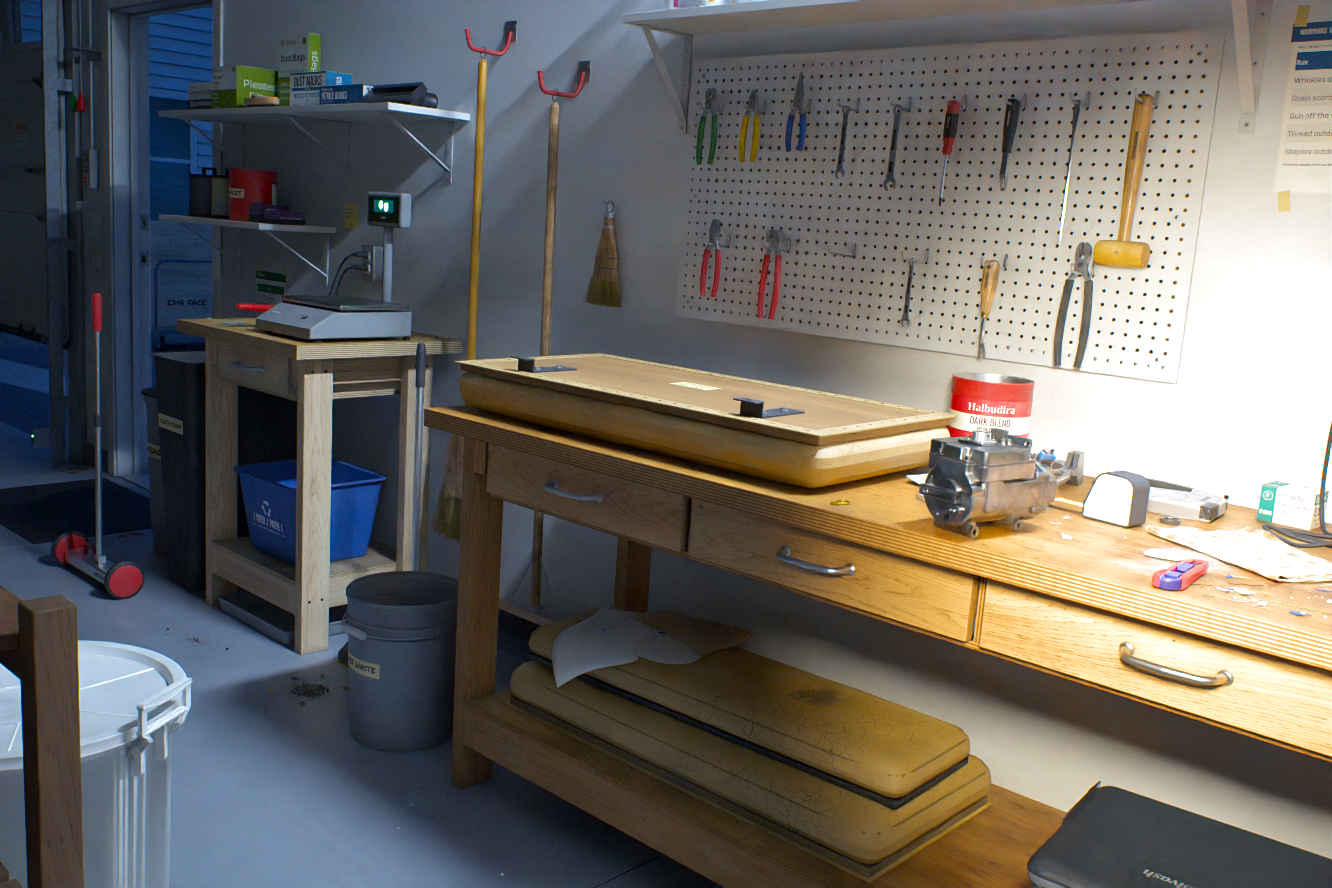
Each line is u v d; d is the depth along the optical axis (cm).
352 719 288.5
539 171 327.6
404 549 361.2
